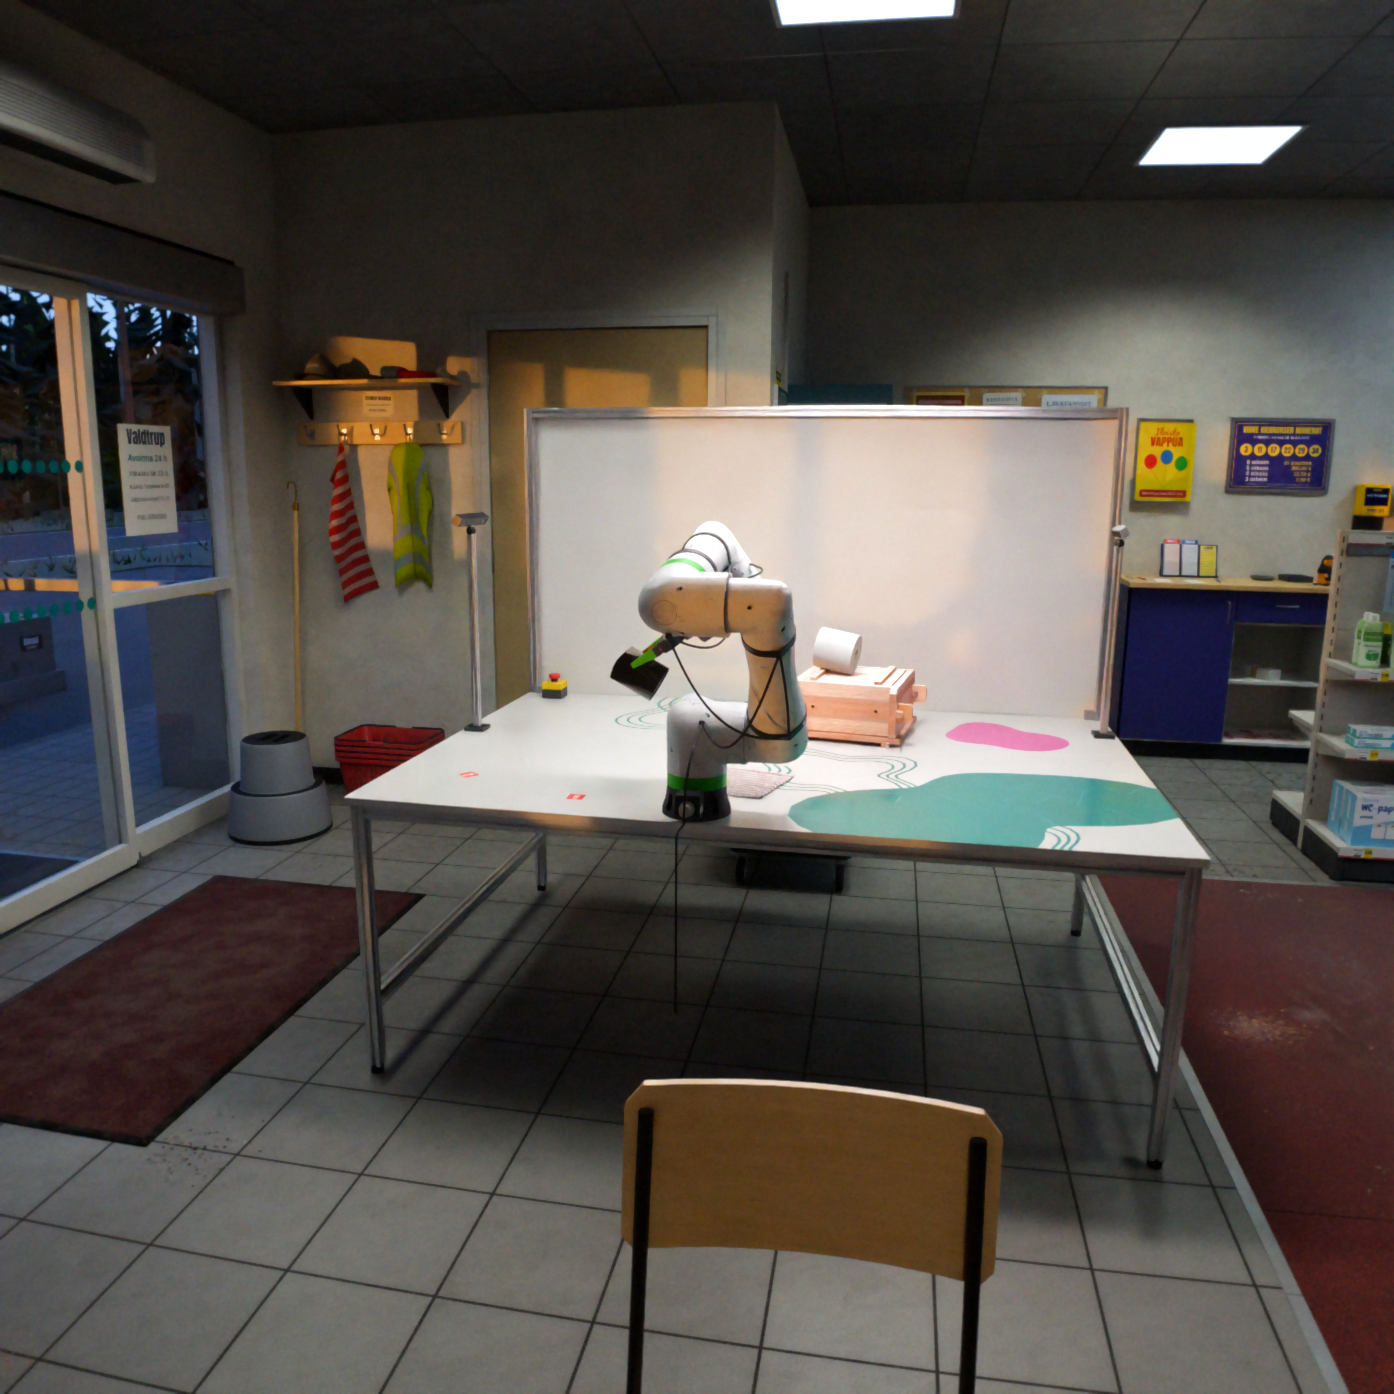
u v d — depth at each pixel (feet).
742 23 11.311
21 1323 5.940
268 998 9.875
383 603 16.122
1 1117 7.897
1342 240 17.749
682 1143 3.787
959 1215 3.635
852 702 9.874
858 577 11.267
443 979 10.356
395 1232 6.827
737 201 14.035
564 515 11.786
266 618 15.640
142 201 12.499
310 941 11.112
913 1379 5.699
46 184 11.011
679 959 10.845
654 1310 6.200
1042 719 10.998
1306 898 12.414
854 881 12.970
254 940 11.111
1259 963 10.731
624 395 14.840
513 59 12.348
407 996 10.004
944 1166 3.648
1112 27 11.163
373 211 14.963
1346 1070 8.722
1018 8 10.779
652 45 11.934
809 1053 9.072
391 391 15.440
